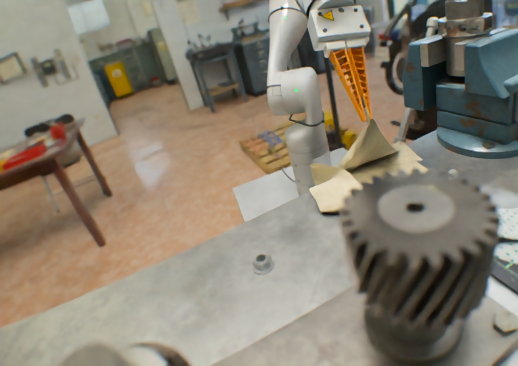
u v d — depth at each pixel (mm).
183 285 340
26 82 3873
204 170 2698
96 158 3839
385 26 2618
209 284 333
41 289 1684
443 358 183
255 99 4583
